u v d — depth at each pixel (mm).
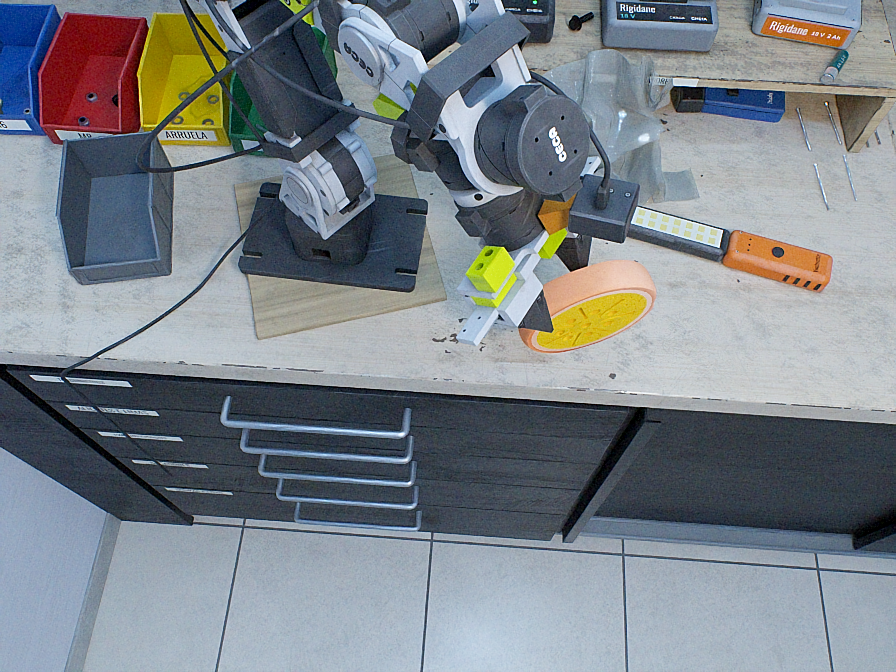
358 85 1056
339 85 1056
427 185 980
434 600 1592
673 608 1585
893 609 1584
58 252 935
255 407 966
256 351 875
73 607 1489
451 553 1635
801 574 1615
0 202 968
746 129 1021
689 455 1176
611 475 1102
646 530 1549
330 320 882
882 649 1549
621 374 862
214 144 1006
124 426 1073
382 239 920
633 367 866
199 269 924
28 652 1339
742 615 1579
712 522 1527
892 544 1457
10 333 885
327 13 508
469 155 509
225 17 651
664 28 891
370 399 912
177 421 1037
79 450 1198
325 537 1650
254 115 1027
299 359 871
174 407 988
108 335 884
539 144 478
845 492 1286
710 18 889
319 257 899
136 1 1131
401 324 891
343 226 850
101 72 1062
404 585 1605
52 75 990
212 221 955
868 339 882
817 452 1123
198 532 1655
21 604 1307
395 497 1315
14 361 900
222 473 1258
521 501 1278
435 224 953
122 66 1067
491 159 499
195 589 1602
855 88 905
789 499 1346
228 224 953
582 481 1149
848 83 904
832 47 926
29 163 996
